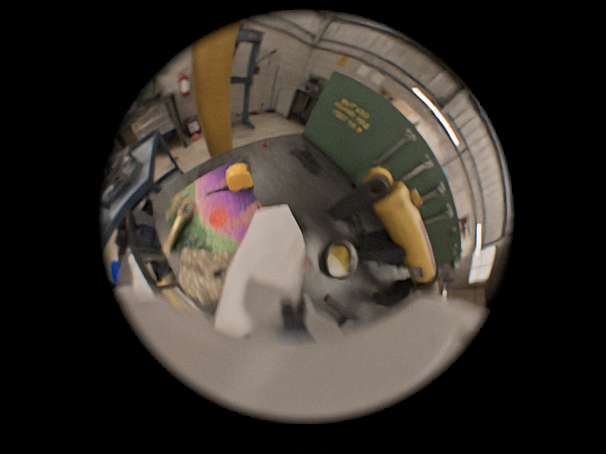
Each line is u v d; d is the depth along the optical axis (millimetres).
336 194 363
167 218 127
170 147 666
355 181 424
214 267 132
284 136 383
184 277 108
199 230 165
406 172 250
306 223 278
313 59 784
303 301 69
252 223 196
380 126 221
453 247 178
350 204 242
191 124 712
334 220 318
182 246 134
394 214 163
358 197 215
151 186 112
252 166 274
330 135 360
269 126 1638
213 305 124
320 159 407
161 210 120
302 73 1192
